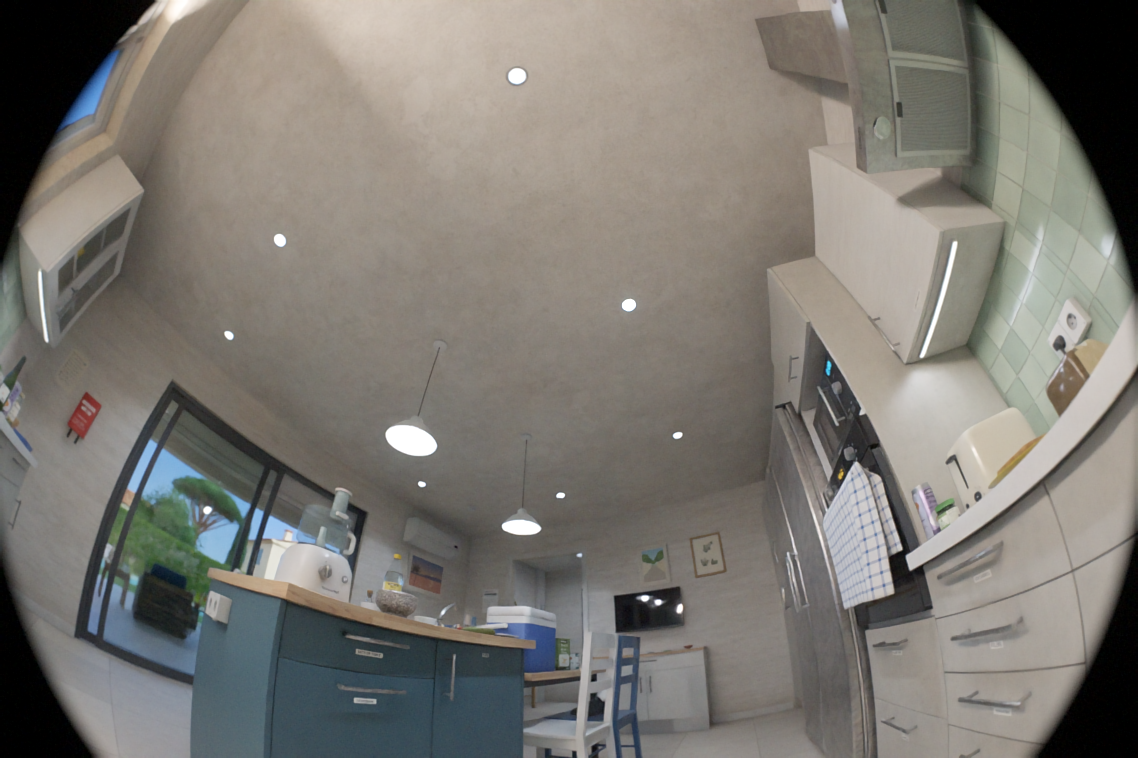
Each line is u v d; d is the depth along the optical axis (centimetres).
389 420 276.2
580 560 592.9
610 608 363.2
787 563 174.2
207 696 52.4
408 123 112.2
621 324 205.3
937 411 71.0
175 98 57.1
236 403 231.2
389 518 370.8
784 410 161.4
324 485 303.4
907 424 75.0
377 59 85.9
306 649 61.7
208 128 82.4
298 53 72.3
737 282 179.0
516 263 173.3
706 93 103.0
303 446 291.5
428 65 92.7
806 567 148.2
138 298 141.9
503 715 114.5
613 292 187.9
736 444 308.6
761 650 271.0
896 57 28.0
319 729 52.9
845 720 79.6
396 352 218.7
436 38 83.5
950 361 74.5
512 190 142.4
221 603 67.0
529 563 608.9
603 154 129.2
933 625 46.6
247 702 46.5
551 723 142.7
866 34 27.0
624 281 182.2
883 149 47.4
